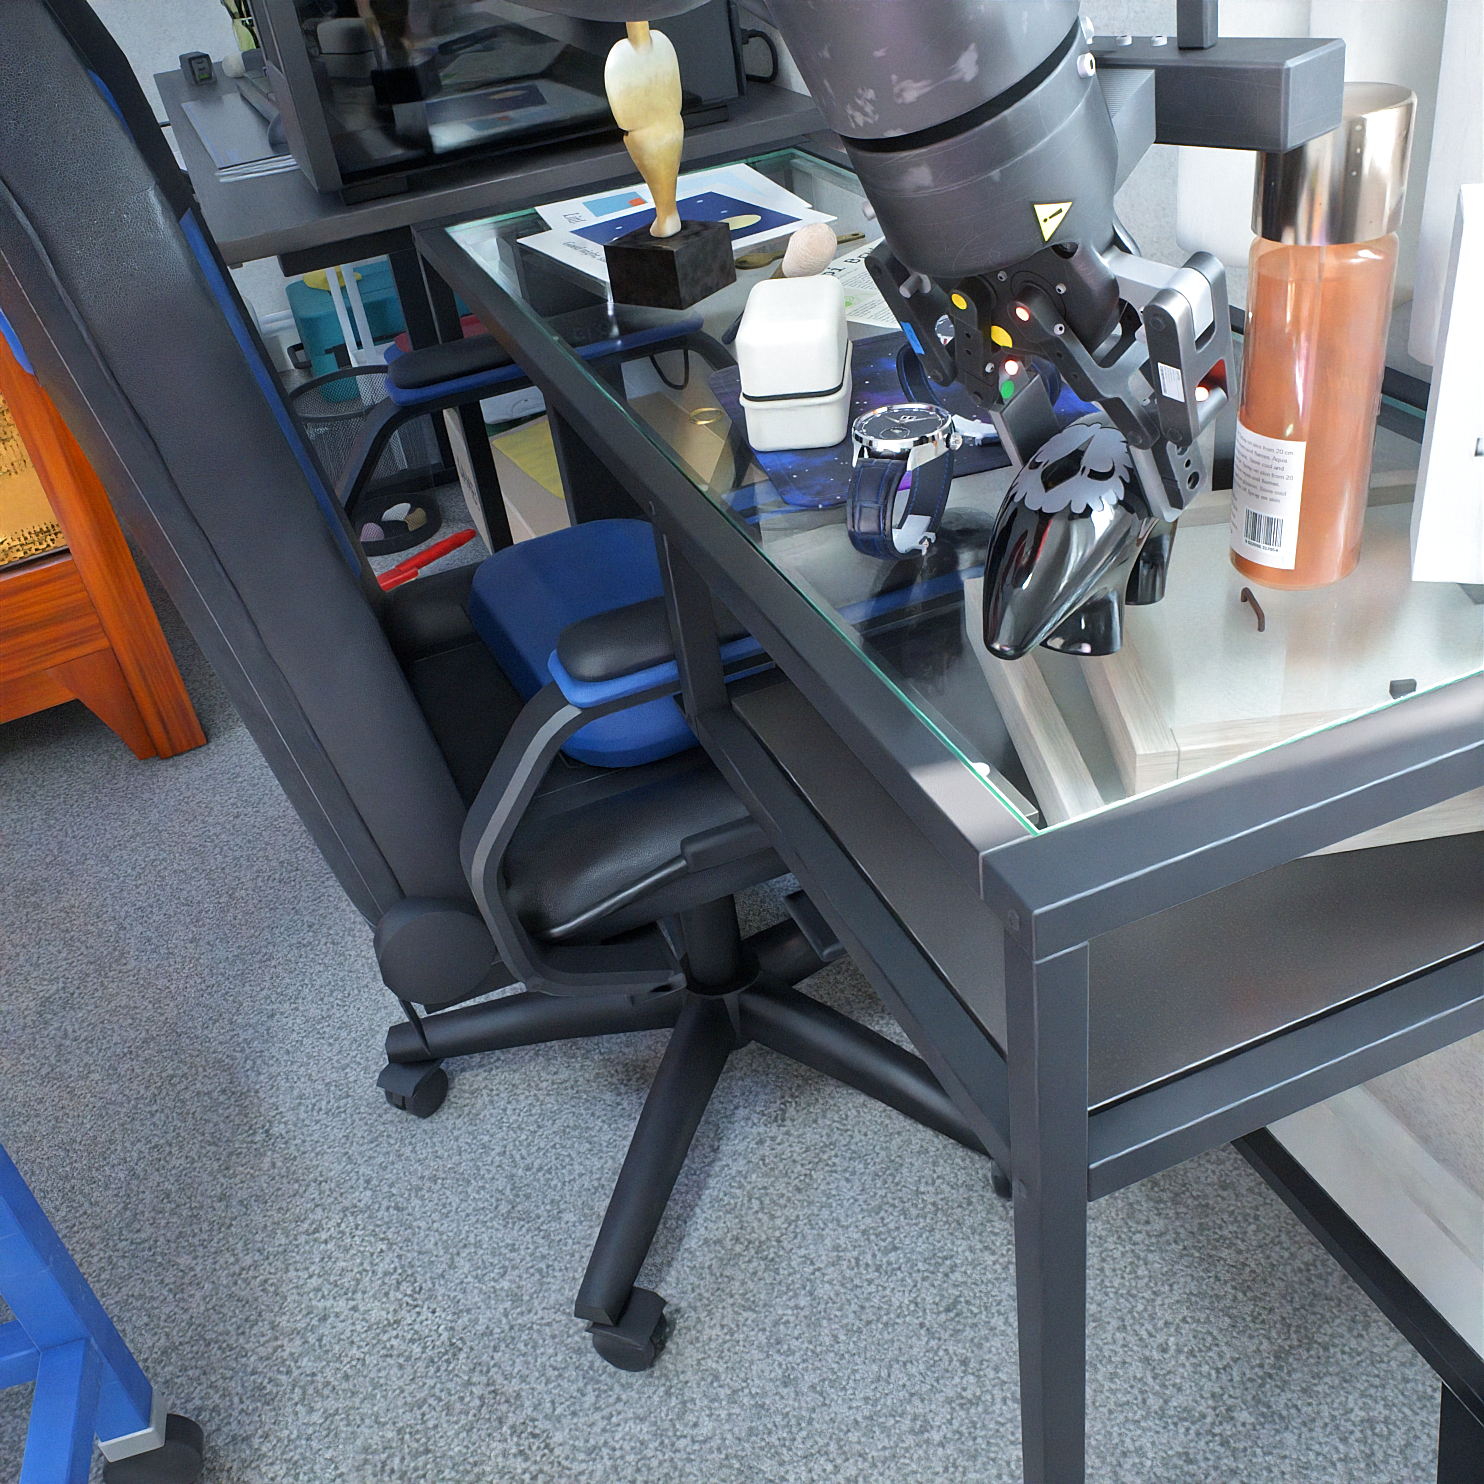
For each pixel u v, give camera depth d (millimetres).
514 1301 1218
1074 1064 477
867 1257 1209
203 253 1056
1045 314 461
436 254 1139
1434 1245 1084
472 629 1240
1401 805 473
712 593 810
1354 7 563
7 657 1851
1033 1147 496
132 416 675
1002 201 421
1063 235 432
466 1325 1205
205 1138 1414
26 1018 1594
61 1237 1337
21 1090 1503
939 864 651
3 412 1747
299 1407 1163
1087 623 535
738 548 655
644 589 1077
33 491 1812
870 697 541
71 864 1825
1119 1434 1060
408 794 841
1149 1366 1099
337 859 923
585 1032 1343
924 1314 1159
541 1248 1258
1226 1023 553
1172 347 436
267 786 1913
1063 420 723
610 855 925
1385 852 619
